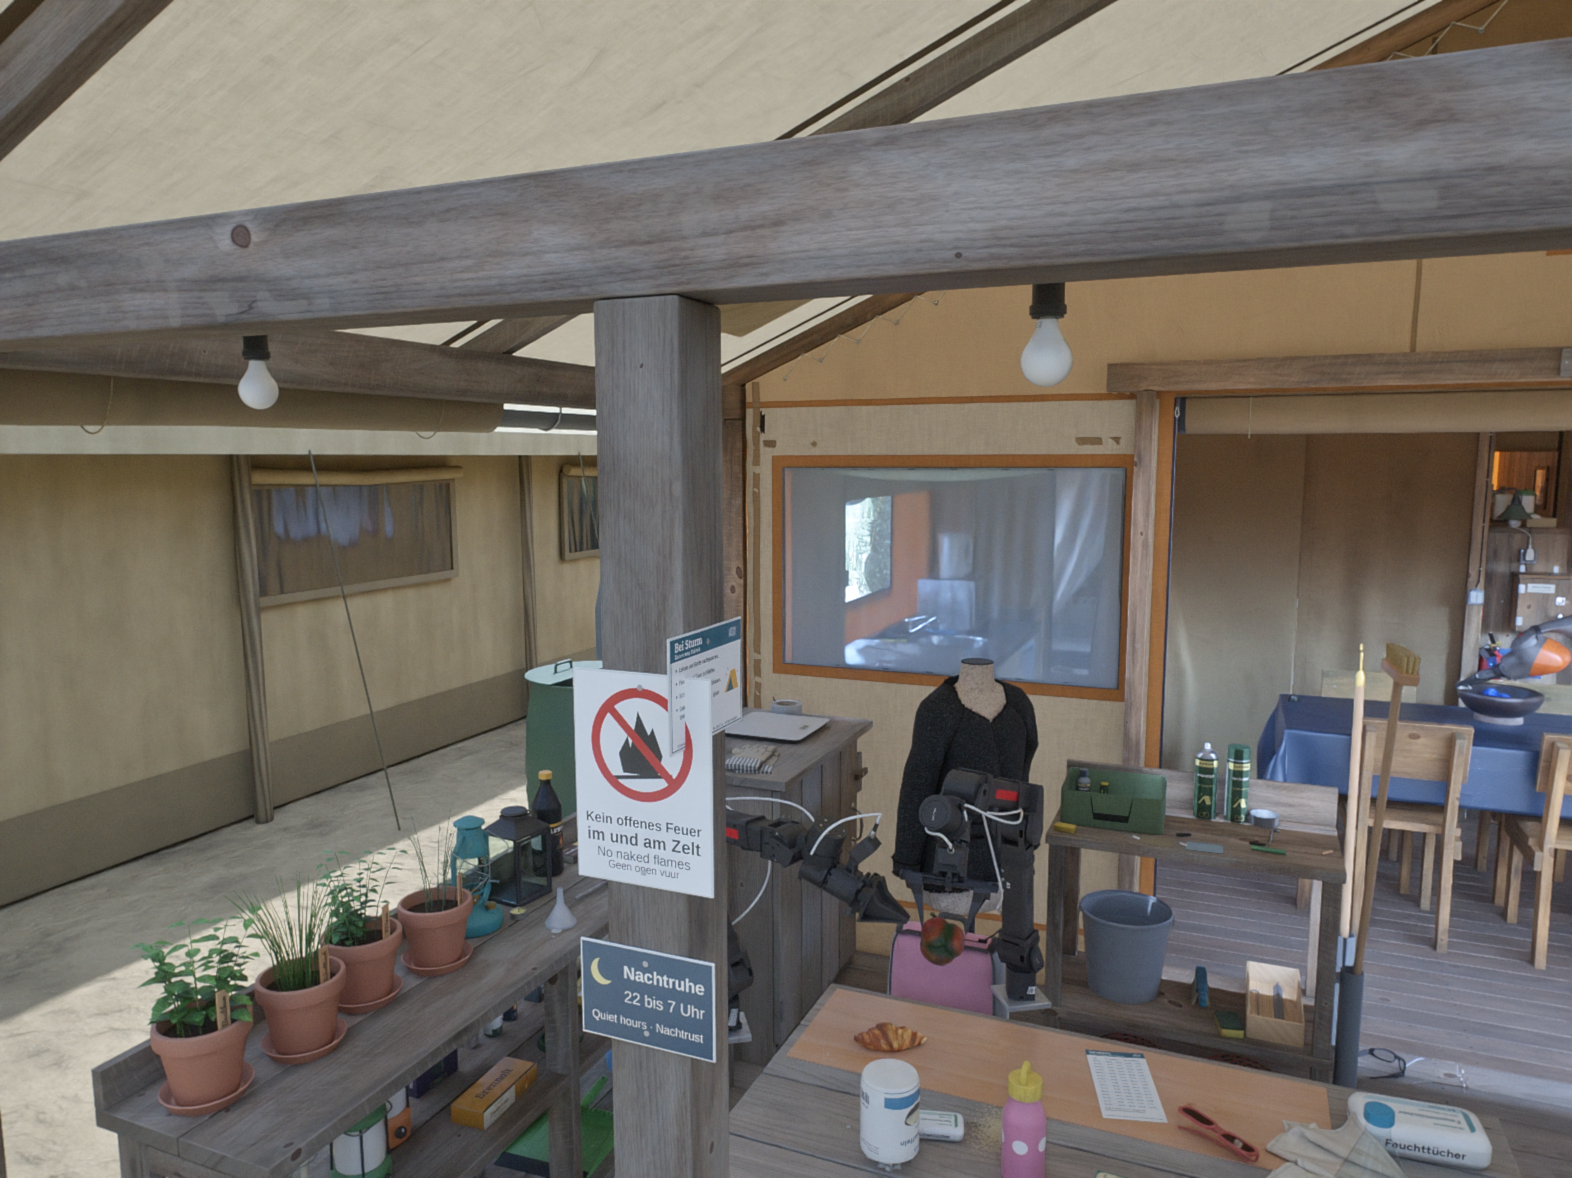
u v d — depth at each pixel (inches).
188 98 60.70
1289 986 131.71
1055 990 127.58
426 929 85.76
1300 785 128.57
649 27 70.08
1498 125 27.53
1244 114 29.78
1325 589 221.40
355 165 72.72
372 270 42.46
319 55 60.94
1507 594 212.48
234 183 70.01
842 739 140.97
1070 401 137.93
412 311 42.04
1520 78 27.24
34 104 51.24
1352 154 28.88
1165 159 30.70
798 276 35.48
